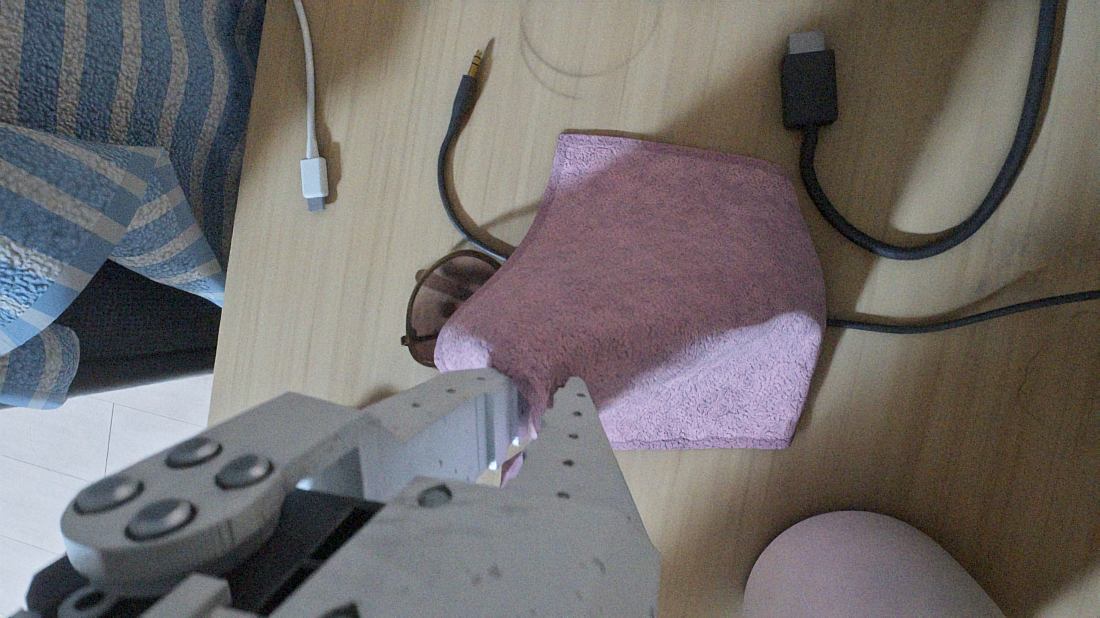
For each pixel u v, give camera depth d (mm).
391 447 90
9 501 1252
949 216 236
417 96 277
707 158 250
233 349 300
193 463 70
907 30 236
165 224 280
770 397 244
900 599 180
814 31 236
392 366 284
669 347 159
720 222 229
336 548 71
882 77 239
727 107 251
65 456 1219
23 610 58
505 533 63
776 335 217
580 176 256
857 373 245
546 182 266
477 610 53
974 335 236
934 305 238
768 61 247
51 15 233
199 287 313
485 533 63
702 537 259
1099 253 226
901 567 196
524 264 215
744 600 247
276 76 290
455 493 71
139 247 272
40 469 1233
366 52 281
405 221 280
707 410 252
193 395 1154
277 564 64
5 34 221
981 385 236
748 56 248
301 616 52
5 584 1263
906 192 239
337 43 283
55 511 1229
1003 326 234
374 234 283
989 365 235
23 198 202
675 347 162
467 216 274
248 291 297
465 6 271
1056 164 228
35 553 1244
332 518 72
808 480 250
